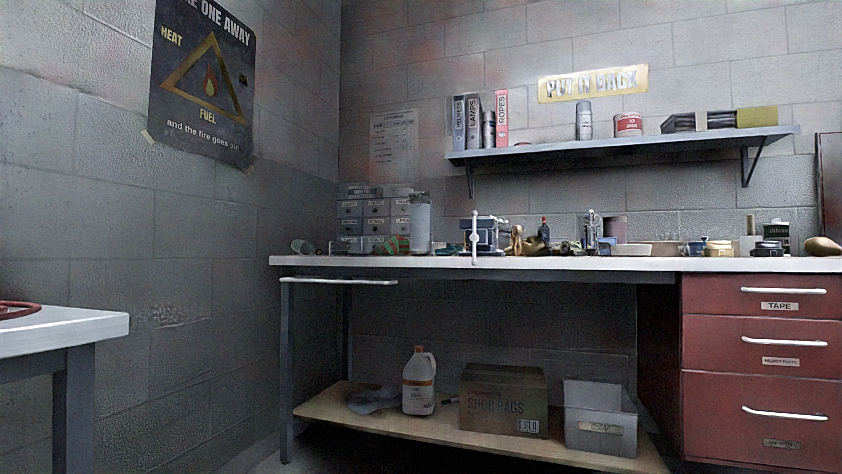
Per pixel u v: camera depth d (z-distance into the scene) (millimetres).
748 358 1032
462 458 1587
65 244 902
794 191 1476
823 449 966
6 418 787
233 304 1417
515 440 1357
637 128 1524
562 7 1799
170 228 1174
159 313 1136
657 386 1317
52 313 594
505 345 1826
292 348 1571
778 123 1502
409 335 1985
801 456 981
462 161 1822
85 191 946
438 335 1934
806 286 995
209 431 1305
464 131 1709
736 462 1045
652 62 1664
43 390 854
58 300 887
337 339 2124
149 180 1109
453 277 1333
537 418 1367
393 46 2085
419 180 2003
